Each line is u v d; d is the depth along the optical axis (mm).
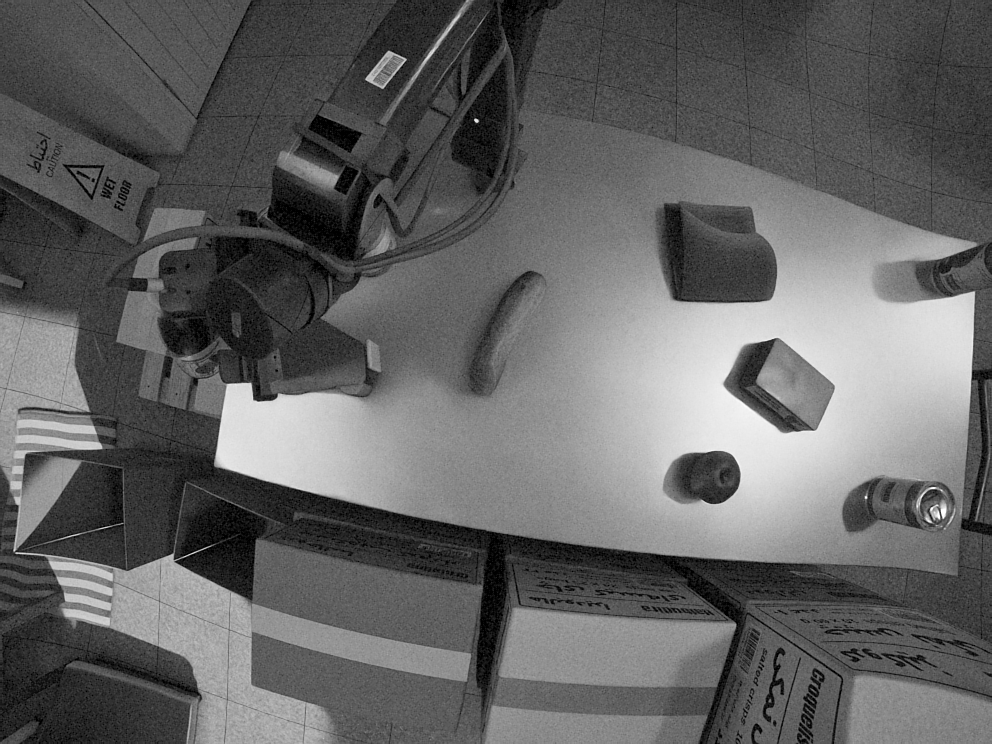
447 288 682
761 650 570
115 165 1392
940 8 1691
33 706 1398
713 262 638
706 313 680
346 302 680
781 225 695
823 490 654
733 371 672
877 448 660
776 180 703
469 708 1417
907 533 645
